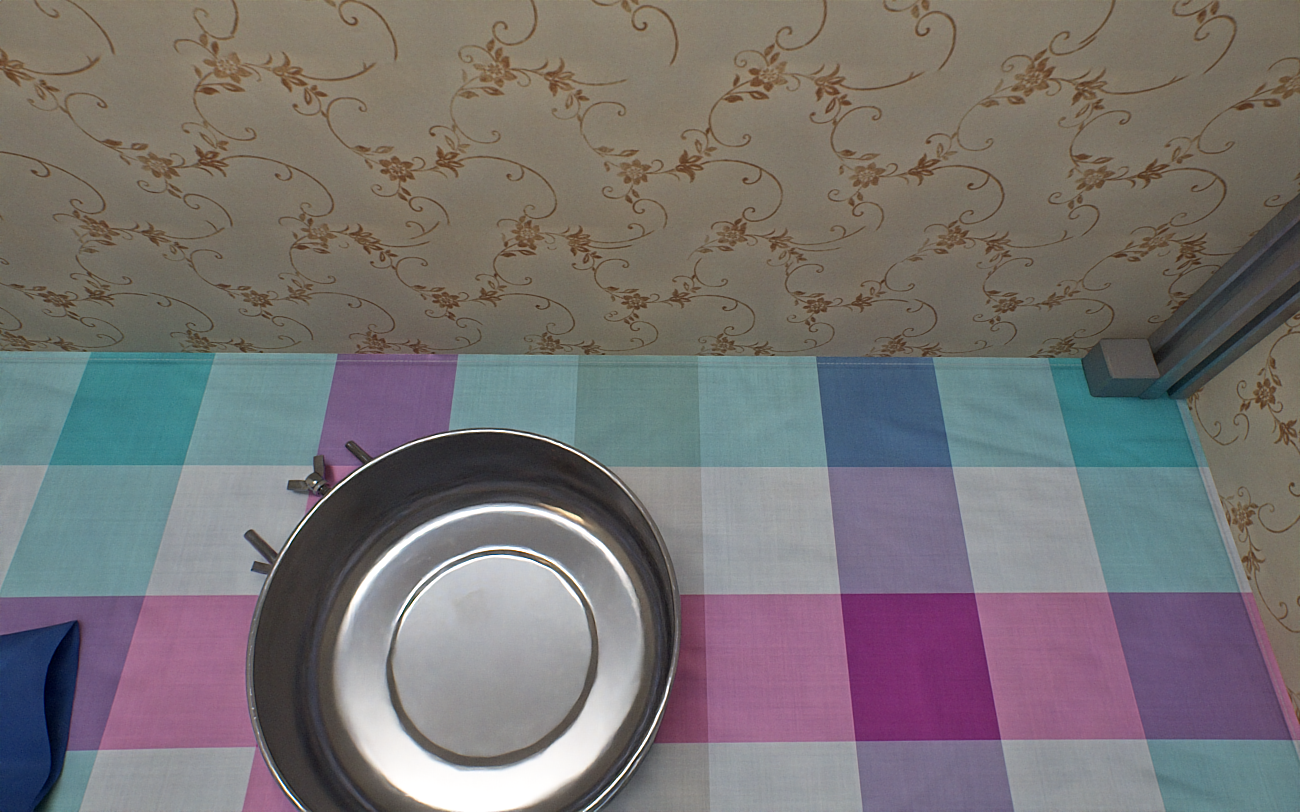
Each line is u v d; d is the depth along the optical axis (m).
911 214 0.401
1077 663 0.437
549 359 0.514
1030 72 0.326
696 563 0.457
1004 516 0.475
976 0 0.297
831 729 0.419
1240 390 0.468
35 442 0.478
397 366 0.509
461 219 0.401
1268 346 0.447
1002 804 0.405
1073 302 0.470
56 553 0.449
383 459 0.403
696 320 0.483
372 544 0.446
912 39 0.312
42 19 0.301
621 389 0.506
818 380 0.513
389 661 0.426
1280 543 0.438
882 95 0.336
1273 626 0.443
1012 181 0.381
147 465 0.474
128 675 0.421
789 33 0.309
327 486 0.457
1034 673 0.434
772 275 0.444
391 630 0.432
